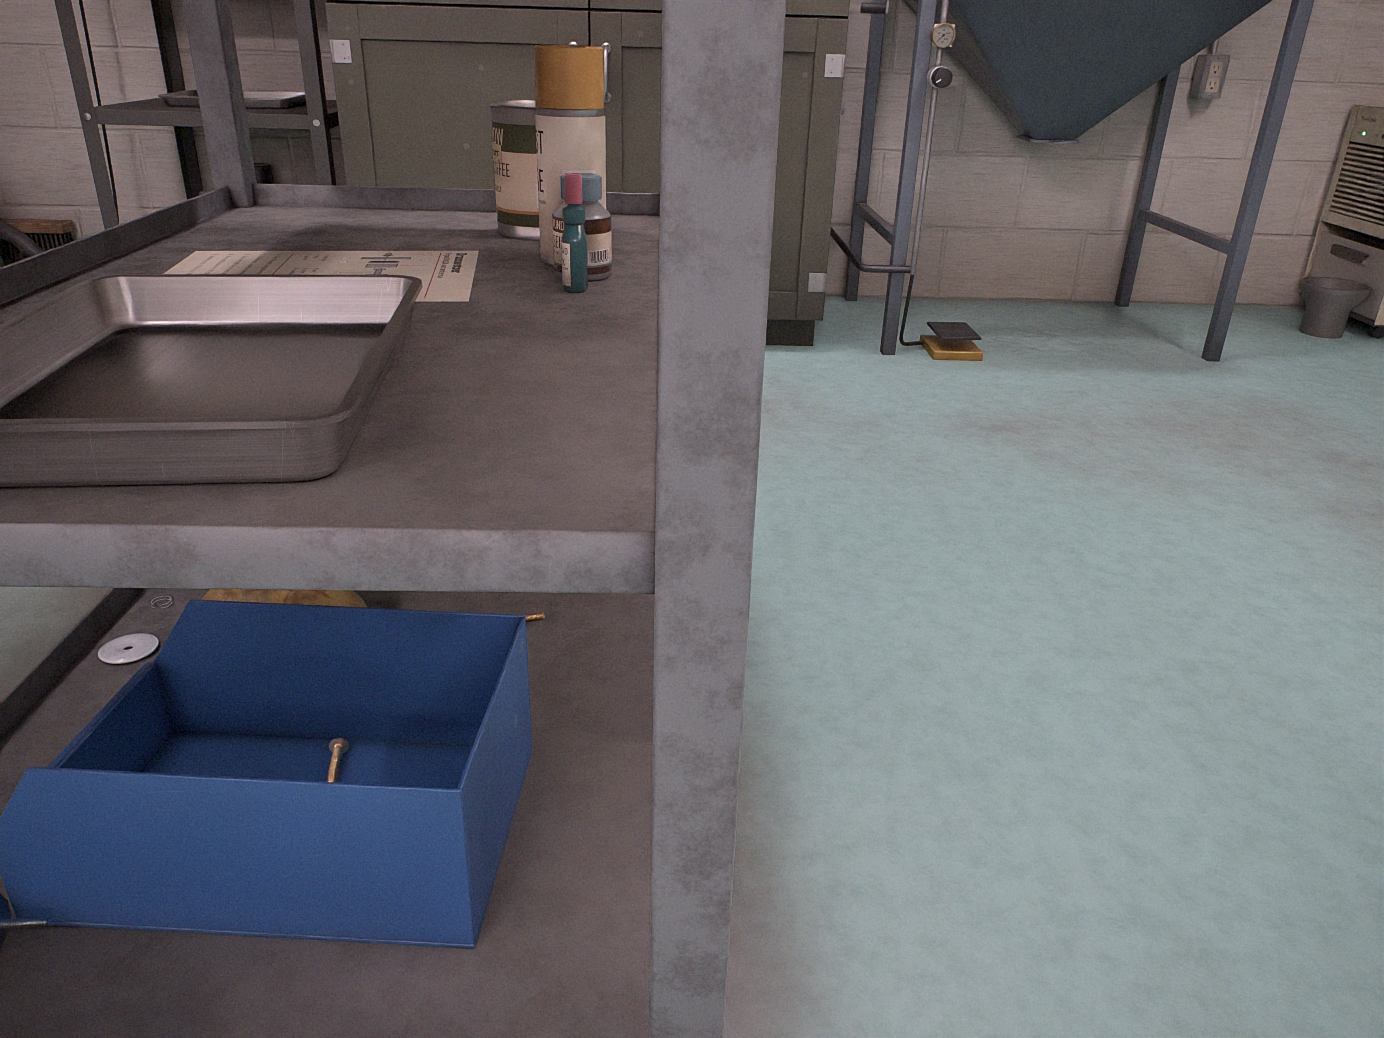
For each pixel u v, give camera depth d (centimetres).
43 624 128.2
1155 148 277.9
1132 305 298.9
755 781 105.2
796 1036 78.7
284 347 72.9
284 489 51.5
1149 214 279.4
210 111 120.9
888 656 127.0
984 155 282.5
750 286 36.5
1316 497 175.4
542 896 69.4
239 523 48.0
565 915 67.9
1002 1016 80.8
